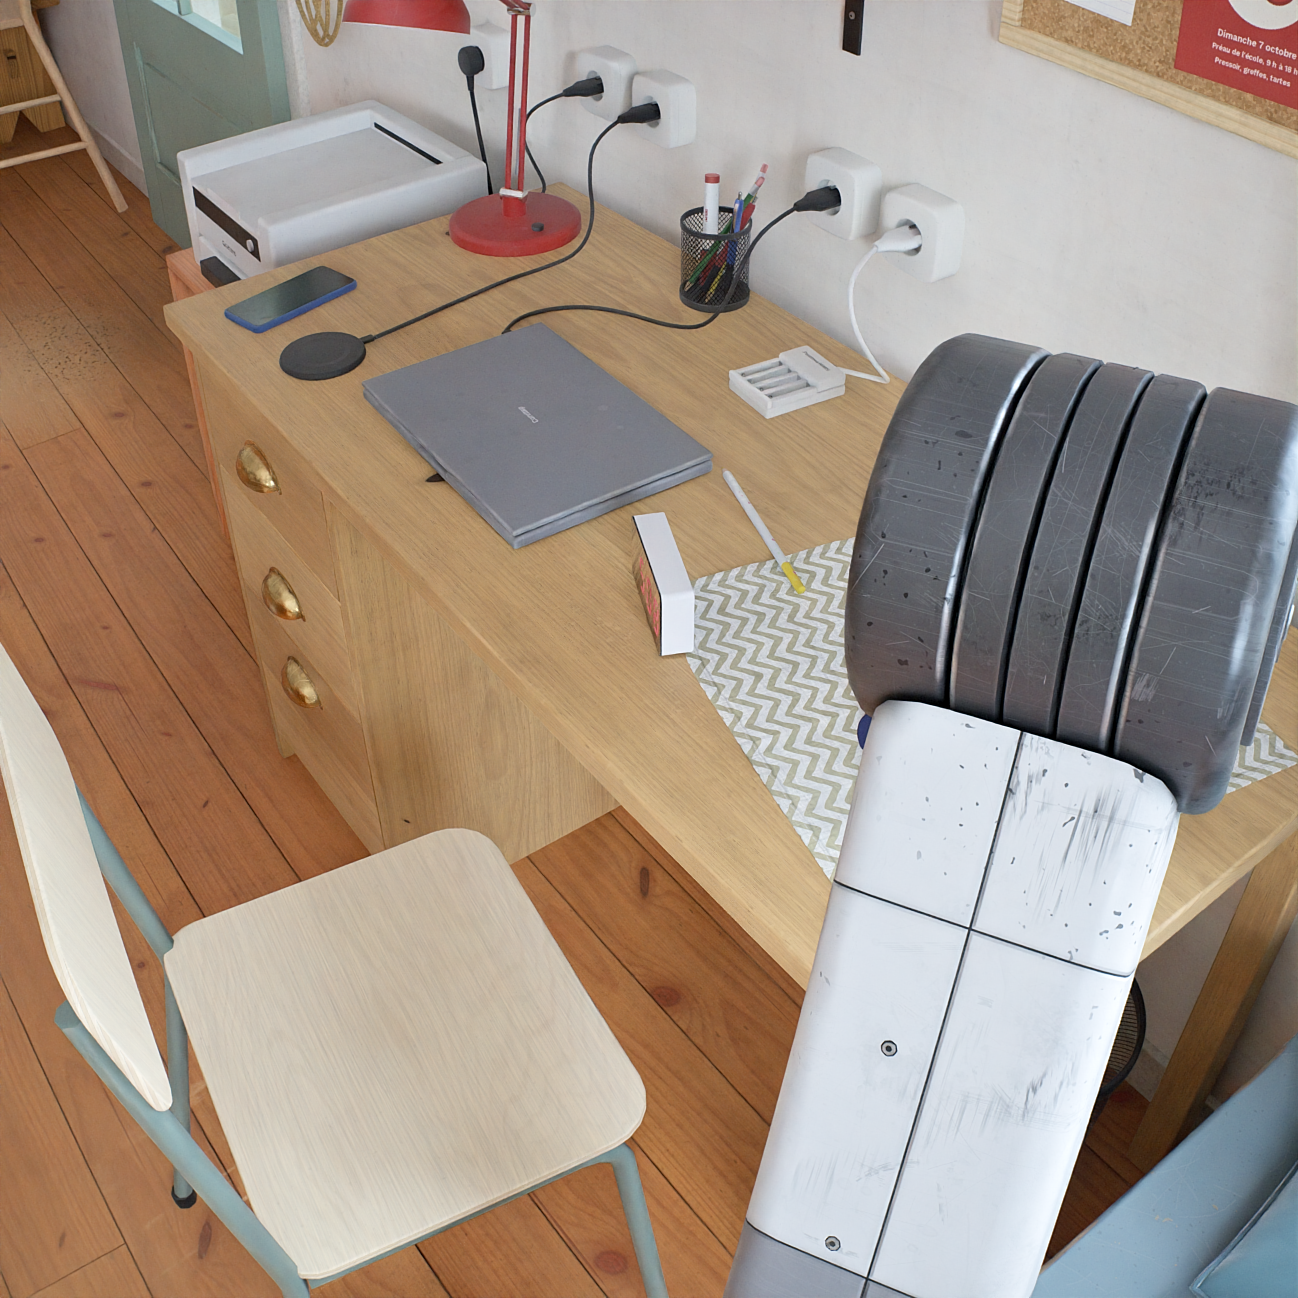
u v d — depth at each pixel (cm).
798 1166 35.0
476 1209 110.2
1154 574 29.5
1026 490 30.7
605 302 165.1
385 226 193.7
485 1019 123.9
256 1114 115.8
